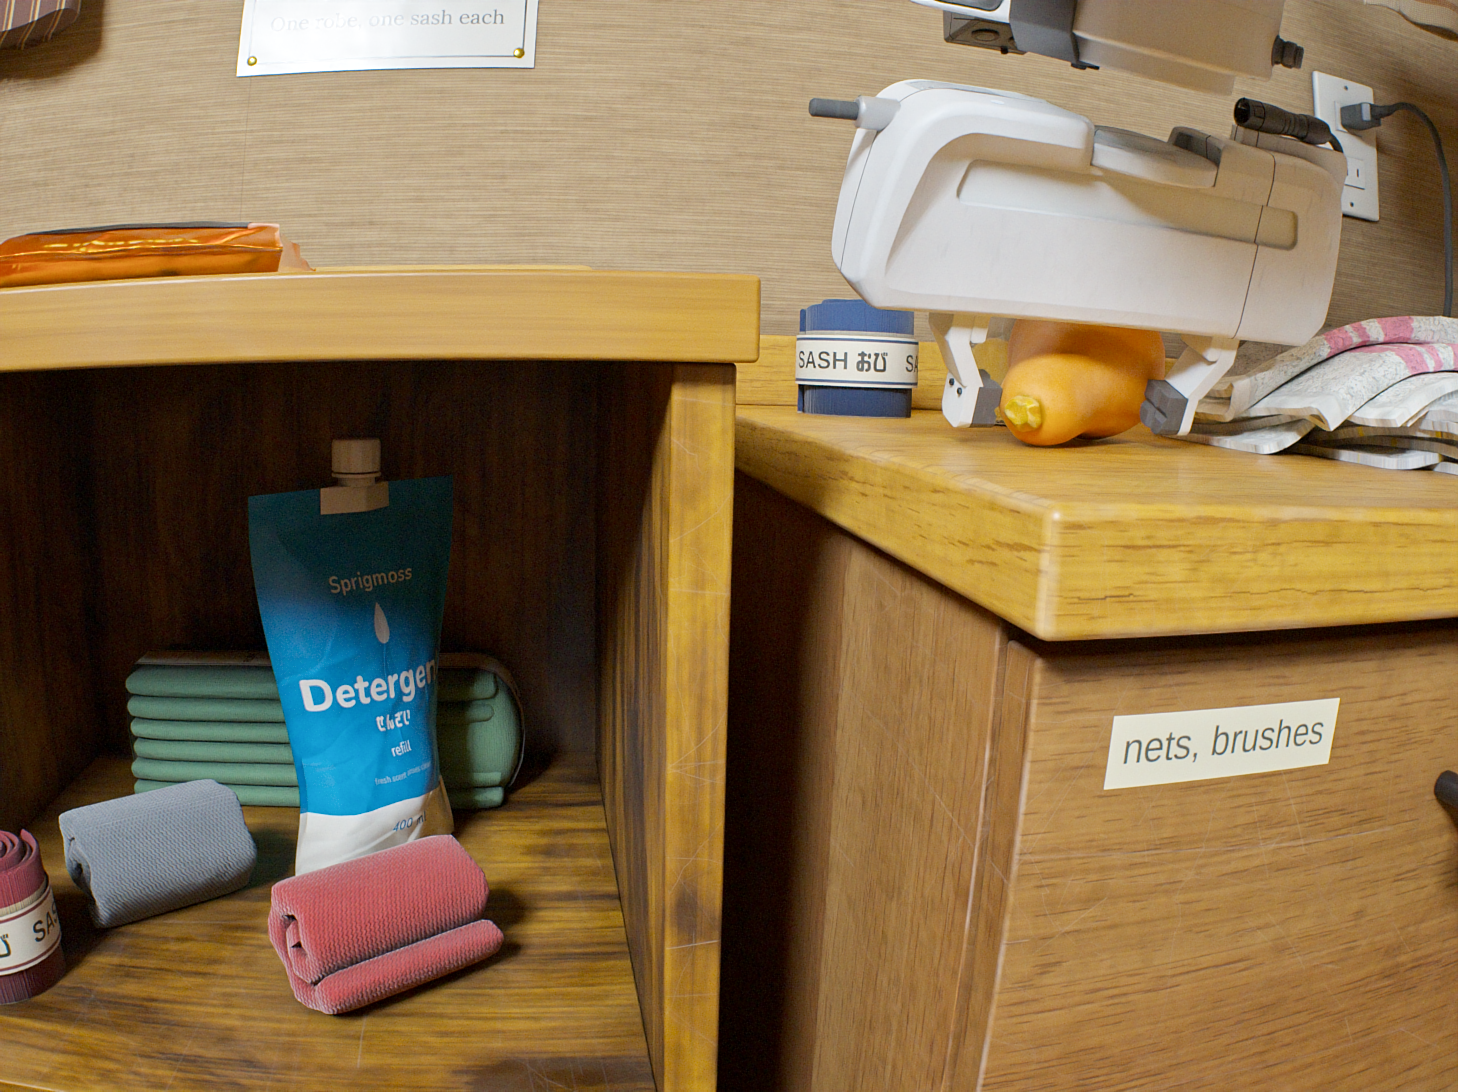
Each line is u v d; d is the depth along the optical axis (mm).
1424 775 277
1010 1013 262
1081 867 258
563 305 283
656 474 342
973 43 455
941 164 325
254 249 318
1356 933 282
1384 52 764
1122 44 302
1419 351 377
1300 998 282
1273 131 353
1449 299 611
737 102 690
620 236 692
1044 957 261
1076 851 257
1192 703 256
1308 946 279
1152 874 263
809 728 451
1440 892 287
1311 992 282
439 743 600
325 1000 374
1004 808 262
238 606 667
